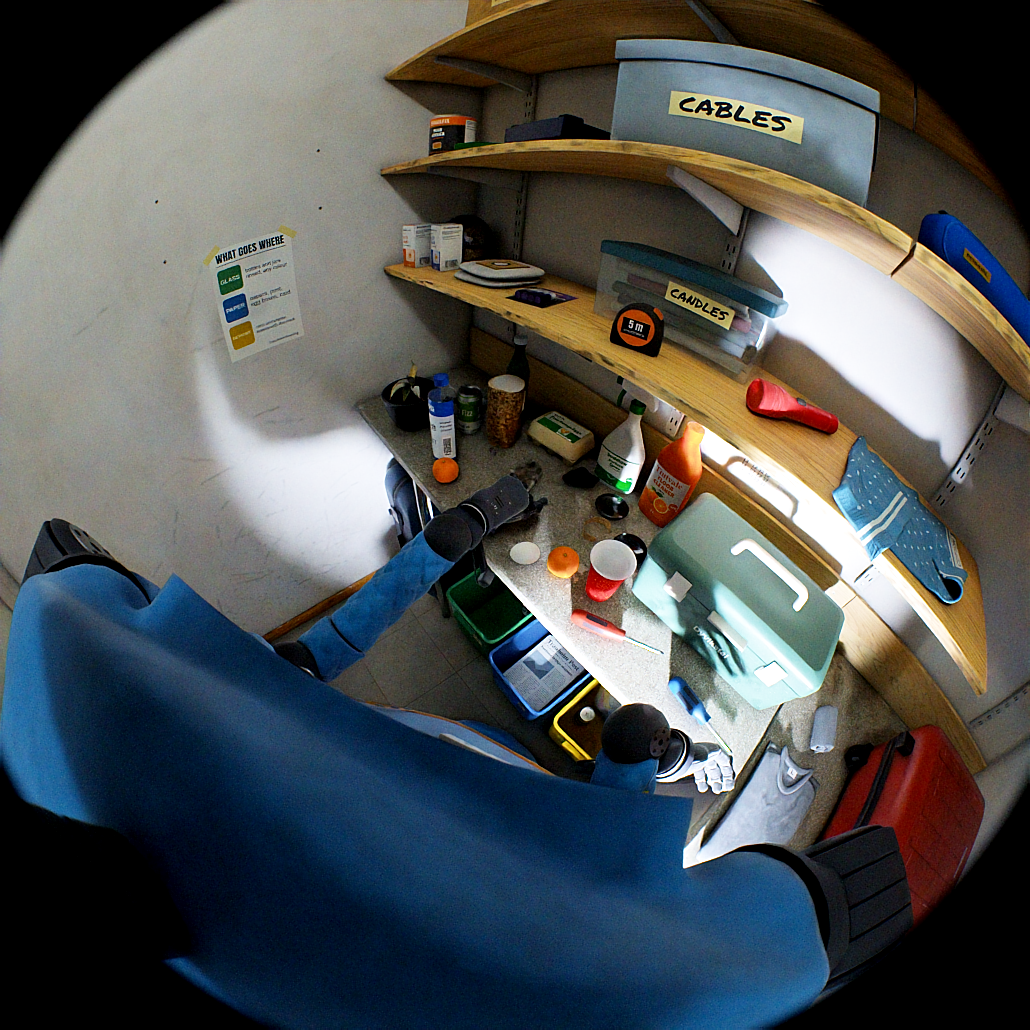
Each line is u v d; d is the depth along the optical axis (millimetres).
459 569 1478
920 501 328
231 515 915
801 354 457
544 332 513
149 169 195
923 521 290
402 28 265
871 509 292
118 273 305
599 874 78
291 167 456
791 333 454
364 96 408
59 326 224
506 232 819
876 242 154
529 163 480
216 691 81
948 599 201
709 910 53
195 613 131
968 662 146
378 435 956
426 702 1272
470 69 365
